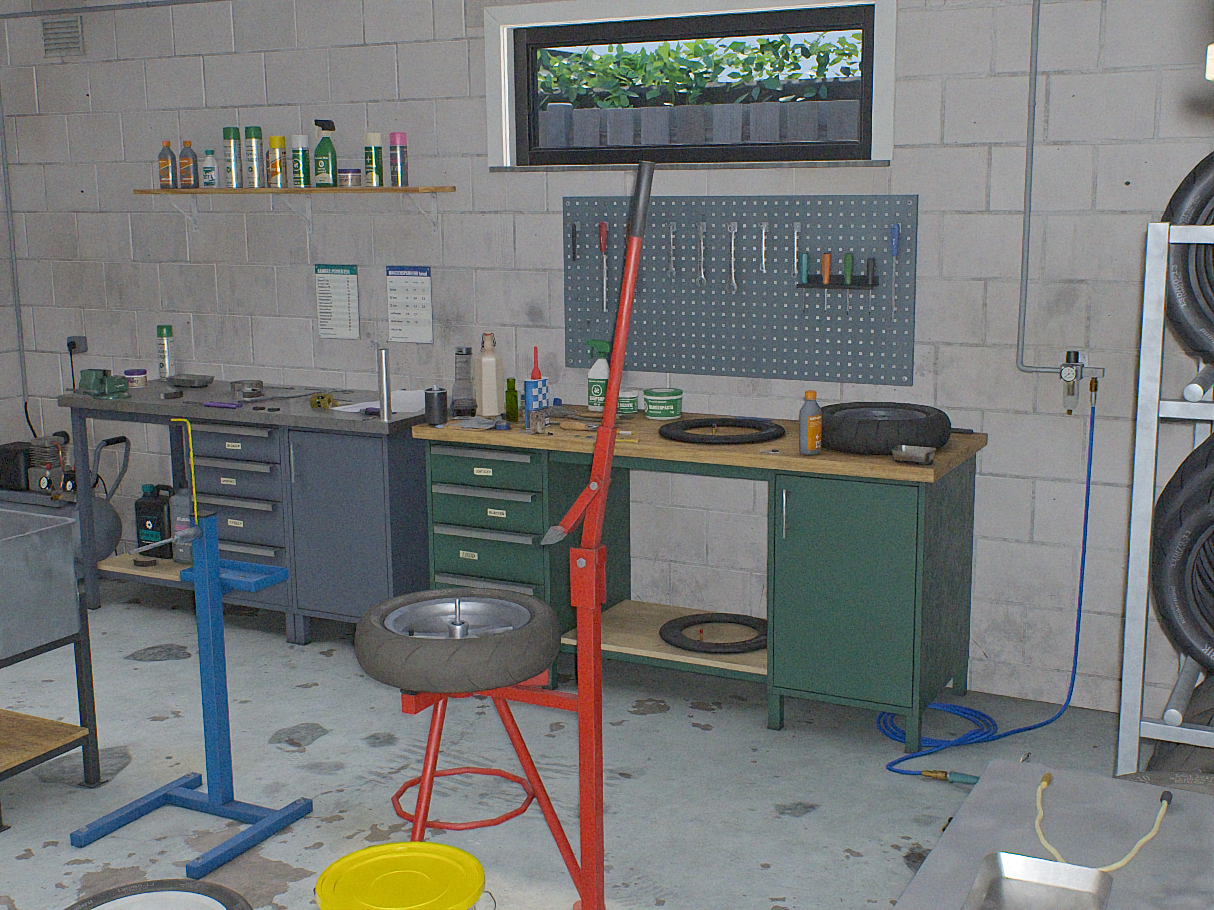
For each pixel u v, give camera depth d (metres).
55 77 6.363
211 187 5.883
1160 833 1.822
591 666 3.171
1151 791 1.945
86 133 6.336
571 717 4.717
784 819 3.954
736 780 4.212
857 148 4.840
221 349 6.191
